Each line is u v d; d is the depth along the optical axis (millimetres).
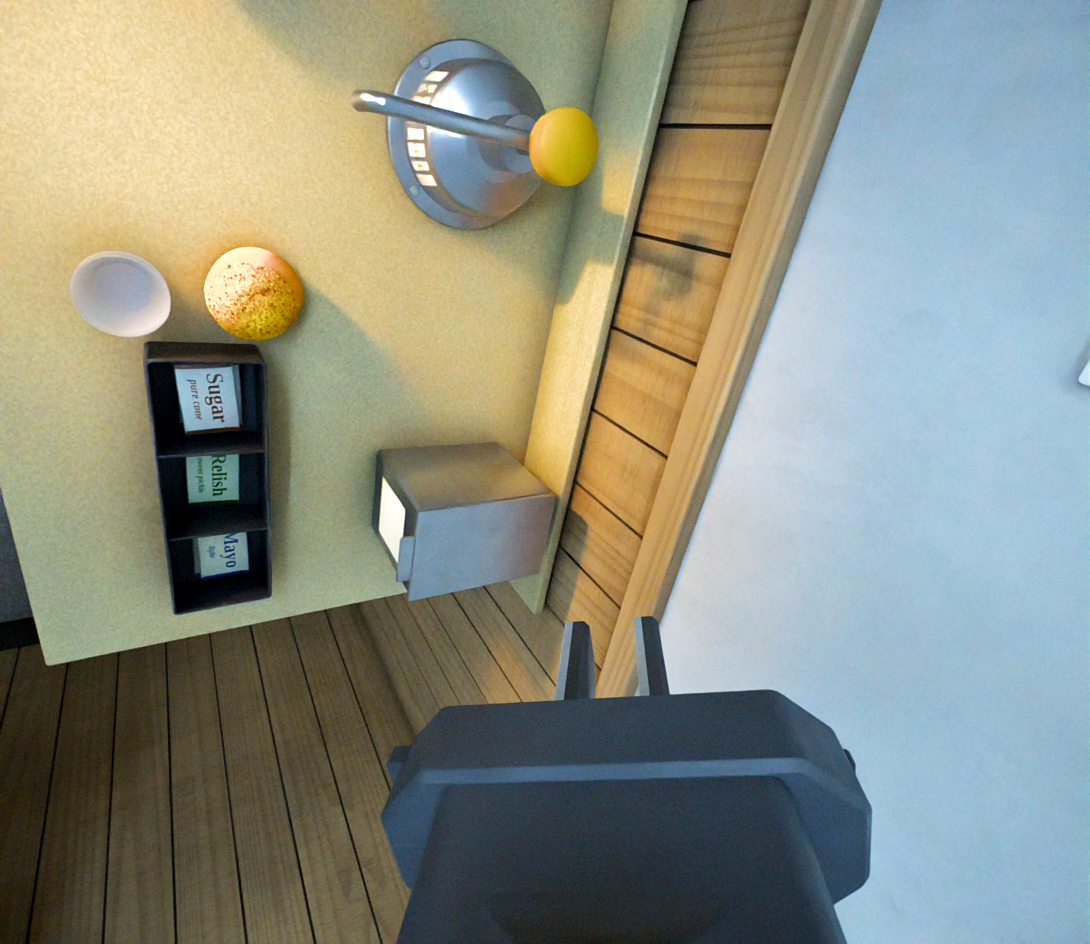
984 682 341
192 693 1254
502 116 444
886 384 374
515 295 612
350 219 496
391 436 614
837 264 394
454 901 112
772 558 457
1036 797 324
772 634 463
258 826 1034
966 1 321
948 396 345
